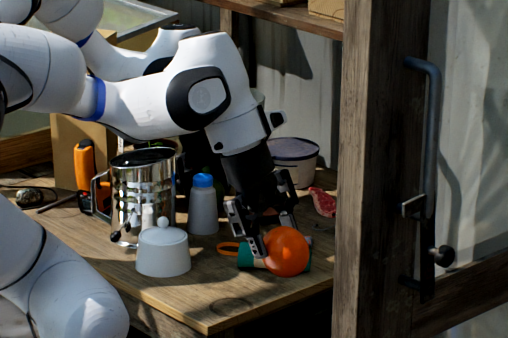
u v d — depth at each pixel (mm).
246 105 2011
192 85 1929
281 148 2786
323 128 3160
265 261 2066
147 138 2015
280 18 2417
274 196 2075
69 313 1762
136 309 2357
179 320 2254
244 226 2022
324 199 2696
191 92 1929
